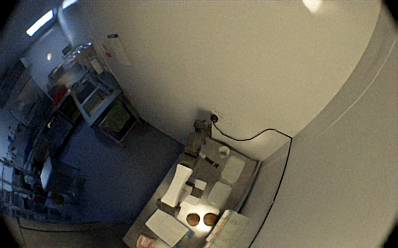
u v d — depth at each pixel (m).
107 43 0.755
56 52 1.372
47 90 1.532
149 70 0.781
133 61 0.790
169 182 0.888
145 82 0.958
